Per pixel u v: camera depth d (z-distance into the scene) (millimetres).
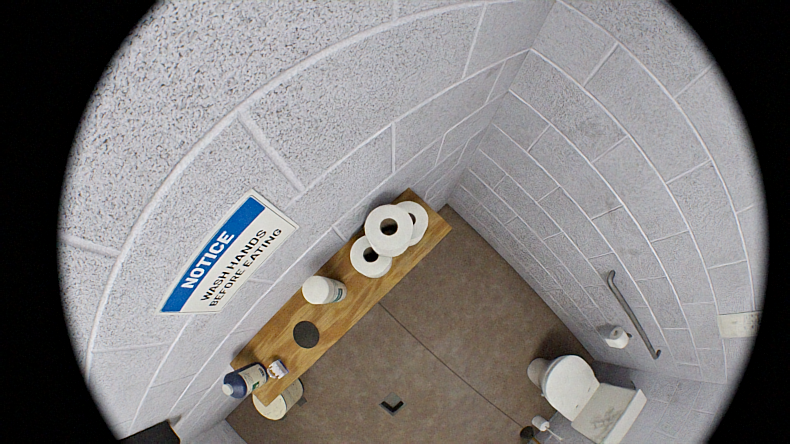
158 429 305
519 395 1573
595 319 1290
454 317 1679
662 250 589
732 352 306
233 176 217
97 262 90
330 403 1471
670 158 389
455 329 1661
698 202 363
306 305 680
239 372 497
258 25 107
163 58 64
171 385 332
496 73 523
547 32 427
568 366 1218
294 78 183
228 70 121
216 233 247
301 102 217
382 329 1626
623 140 503
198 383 477
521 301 1738
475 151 1142
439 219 768
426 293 1702
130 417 183
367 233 541
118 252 117
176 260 207
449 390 1559
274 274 485
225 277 325
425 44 269
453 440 1464
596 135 575
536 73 575
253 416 1364
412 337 1629
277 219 349
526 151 889
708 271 408
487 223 1608
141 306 175
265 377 592
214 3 62
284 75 174
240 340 569
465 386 1573
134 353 181
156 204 142
